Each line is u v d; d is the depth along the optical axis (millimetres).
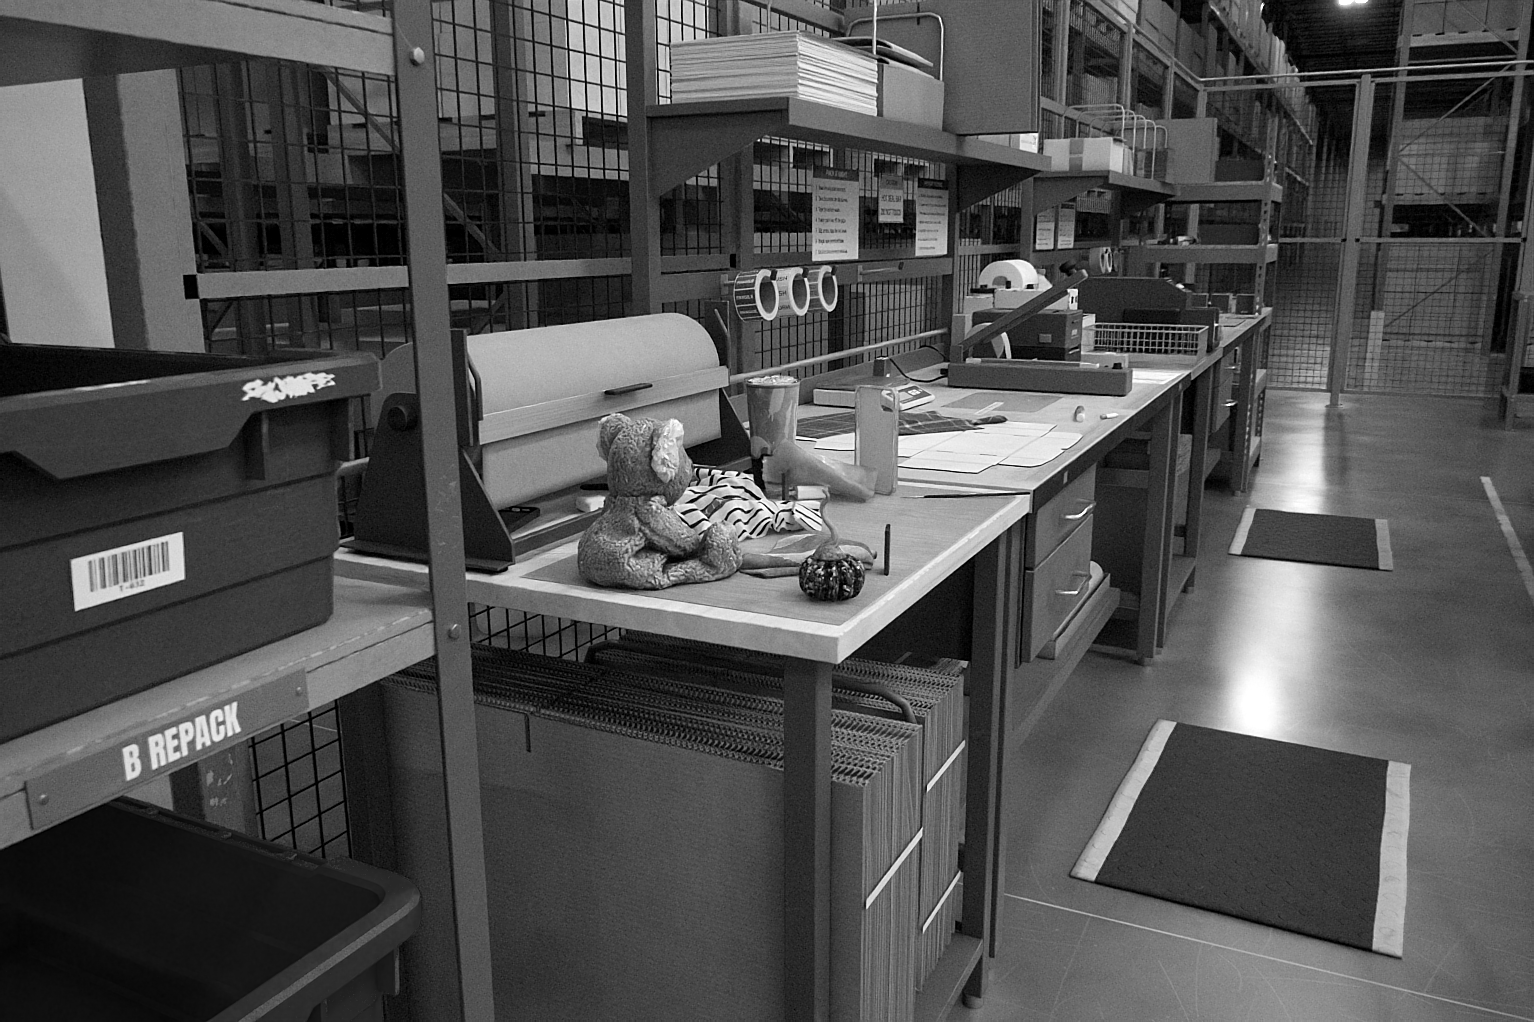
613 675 1637
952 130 2729
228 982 1091
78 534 706
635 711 1506
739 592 1350
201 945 1100
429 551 932
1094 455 2296
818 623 1243
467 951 1018
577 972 1547
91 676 730
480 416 1434
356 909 1001
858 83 2237
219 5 721
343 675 866
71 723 720
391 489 1508
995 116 2675
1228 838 2582
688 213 7498
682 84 2107
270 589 846
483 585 1404
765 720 1477
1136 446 5095
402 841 1649
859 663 1960
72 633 710
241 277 1520
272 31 757
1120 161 4530
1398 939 2206
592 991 1541
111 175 1365
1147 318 4001
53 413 653
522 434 1516
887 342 3273
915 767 1451
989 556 1855
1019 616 2030
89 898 1171
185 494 764
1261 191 5753
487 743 1537
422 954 1678
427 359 907
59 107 1274
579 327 1732
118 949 1156
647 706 1525
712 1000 1452
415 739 1596
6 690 683
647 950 1484
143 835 1121
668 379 1822
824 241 2812
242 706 785
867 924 1341
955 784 1925
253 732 797
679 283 2245
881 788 1348
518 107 1993
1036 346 3330
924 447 2247
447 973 1662
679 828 1422
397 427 1454
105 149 1361
